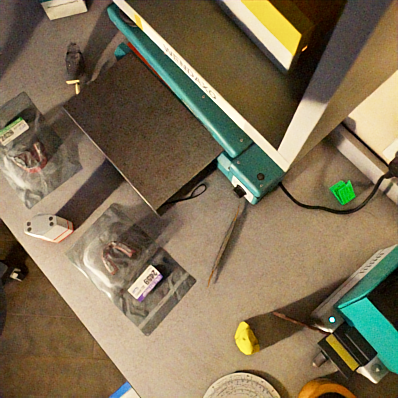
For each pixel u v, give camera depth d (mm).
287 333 700
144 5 362
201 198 764
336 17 294
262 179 664
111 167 784
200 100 669
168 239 747
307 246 736
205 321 709
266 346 696
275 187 765
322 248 734
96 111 749
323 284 719
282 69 335
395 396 671
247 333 676
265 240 741
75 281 733
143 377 690
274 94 337
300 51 313
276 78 340
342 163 772
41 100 824
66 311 1593
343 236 738
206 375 688
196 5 360
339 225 743
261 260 732
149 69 769
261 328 704
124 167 720
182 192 768
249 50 347
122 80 763
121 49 781
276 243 739
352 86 231
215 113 670
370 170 737
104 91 758
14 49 855
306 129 257
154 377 689
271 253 735
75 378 1532
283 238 741
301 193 760
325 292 715
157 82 760
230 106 336
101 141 734
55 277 736
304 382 681
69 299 725
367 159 718
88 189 775
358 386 677
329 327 622
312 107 232
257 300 715
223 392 676
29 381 1534
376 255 693
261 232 745
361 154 723
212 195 764
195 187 769
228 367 690
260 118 332
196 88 670
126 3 363
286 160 322
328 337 629
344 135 728
